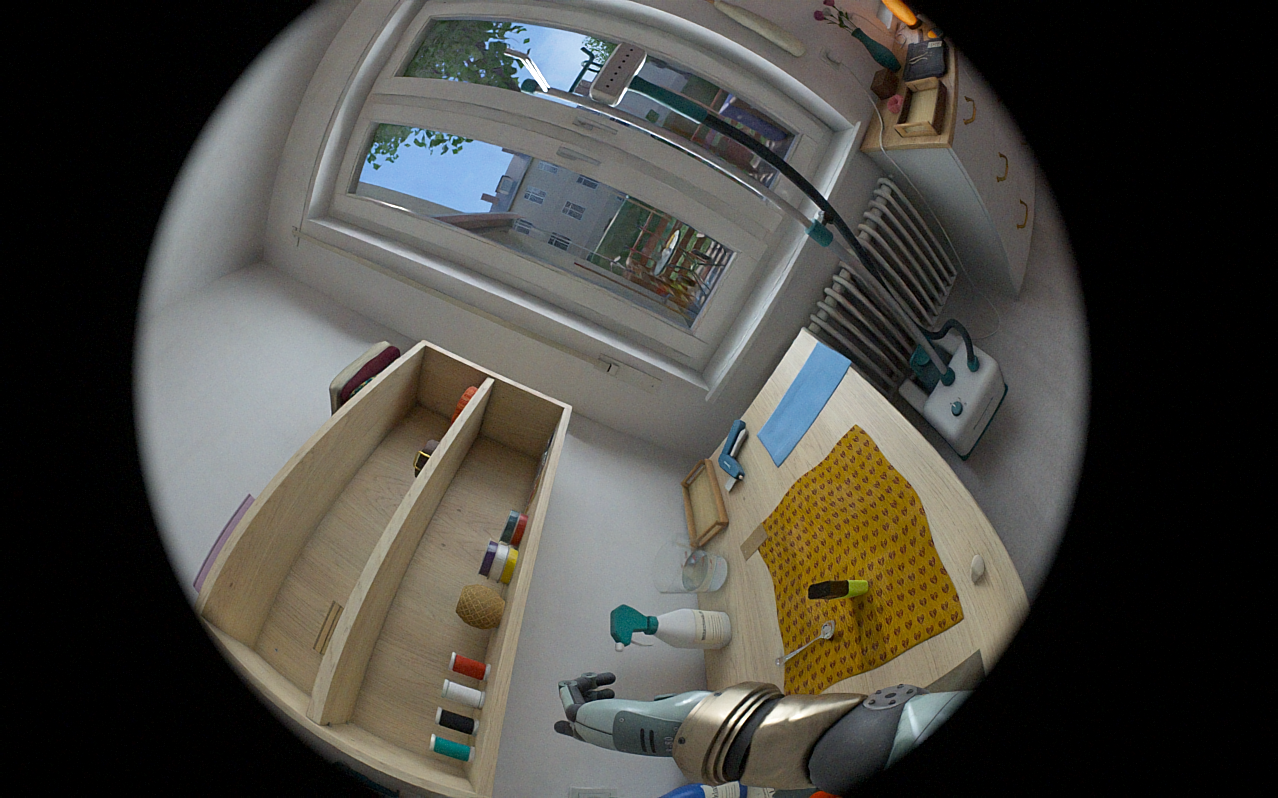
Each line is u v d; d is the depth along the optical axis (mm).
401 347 989
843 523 425
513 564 474
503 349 1064
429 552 513
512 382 789
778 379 791
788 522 551
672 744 82
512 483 769
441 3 490
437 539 546
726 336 1144
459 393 799
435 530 560
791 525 539
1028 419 361
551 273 1055
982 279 619
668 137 452
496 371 1102
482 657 386
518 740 268
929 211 644
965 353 570
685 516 952
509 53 265
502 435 853
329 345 796
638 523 852
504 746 247
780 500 604
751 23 474
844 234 563
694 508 892
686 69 742
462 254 1025
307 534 362
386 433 671
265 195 682
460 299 988
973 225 460
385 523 506
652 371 1082
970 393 526
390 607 376
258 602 175
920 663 139
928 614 184
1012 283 424
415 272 945
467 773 142
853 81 543
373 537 466
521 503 731
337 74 507
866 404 484
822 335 993
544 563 631
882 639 227
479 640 413
